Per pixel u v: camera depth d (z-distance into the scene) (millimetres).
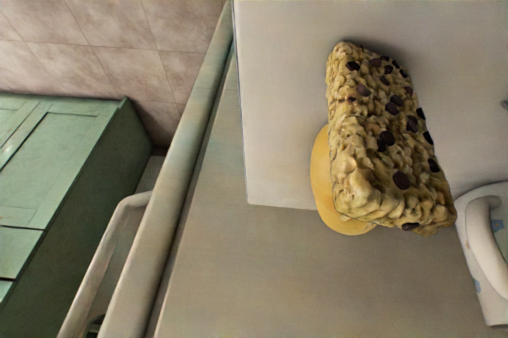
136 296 313
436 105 150
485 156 182
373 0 109
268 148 198
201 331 294
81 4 998
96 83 1318
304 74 142
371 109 100
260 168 222
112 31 1077
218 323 298
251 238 355
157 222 367
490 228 167
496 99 143
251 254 343
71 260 1073
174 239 366
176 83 1268
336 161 90
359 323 300
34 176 1067
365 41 123
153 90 1319
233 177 411
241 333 293
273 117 171
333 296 316
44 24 1081
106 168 1245
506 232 183
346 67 109
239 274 329
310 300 313
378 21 116
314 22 119
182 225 377
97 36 1102
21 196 1015
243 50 133
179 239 366
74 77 1300
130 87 1318
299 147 194
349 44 120
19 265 861
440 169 94
